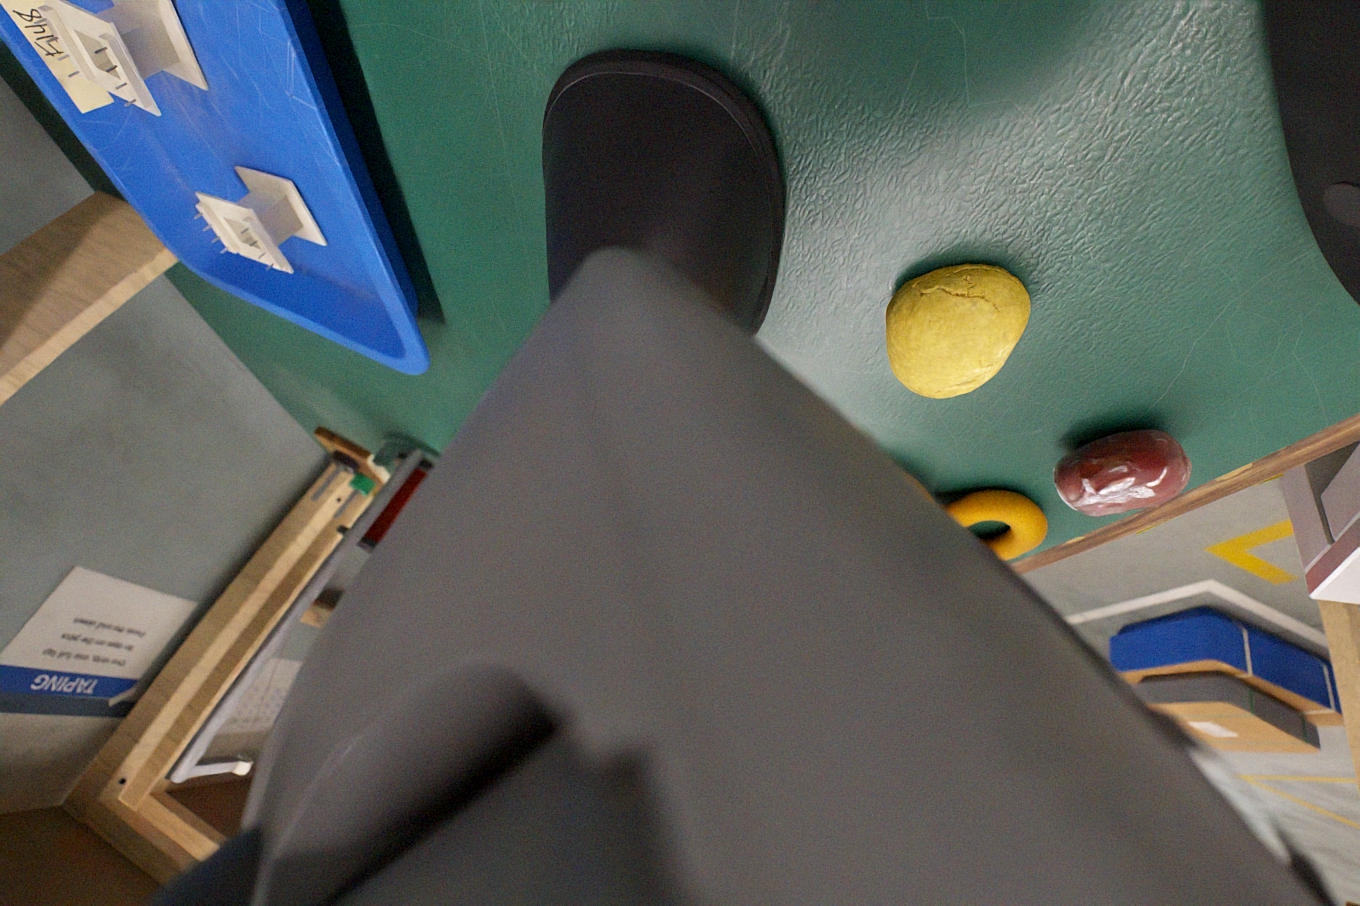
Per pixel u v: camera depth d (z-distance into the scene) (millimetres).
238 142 229
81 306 293
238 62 186
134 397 471
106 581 507
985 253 136
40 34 193
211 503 615
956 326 136
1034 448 184
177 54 190
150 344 466
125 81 172
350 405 507
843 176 136
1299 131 79
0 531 389
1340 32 63
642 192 126
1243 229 102
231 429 602
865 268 156
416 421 456
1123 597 1425
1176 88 90
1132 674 1421
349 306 298
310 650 66
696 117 125
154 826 580
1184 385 138
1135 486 147
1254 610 1212
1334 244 86
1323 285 102
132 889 461
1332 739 1538
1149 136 98
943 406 187
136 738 559
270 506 719
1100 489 154
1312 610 1116
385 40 157
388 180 213
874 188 135
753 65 123
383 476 675
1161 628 1373
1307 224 95
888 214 140
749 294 151
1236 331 120
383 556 53
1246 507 984
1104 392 153
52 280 300
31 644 444
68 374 403
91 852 473
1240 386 130
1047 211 121
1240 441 143
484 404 51
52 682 477
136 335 449
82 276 305
